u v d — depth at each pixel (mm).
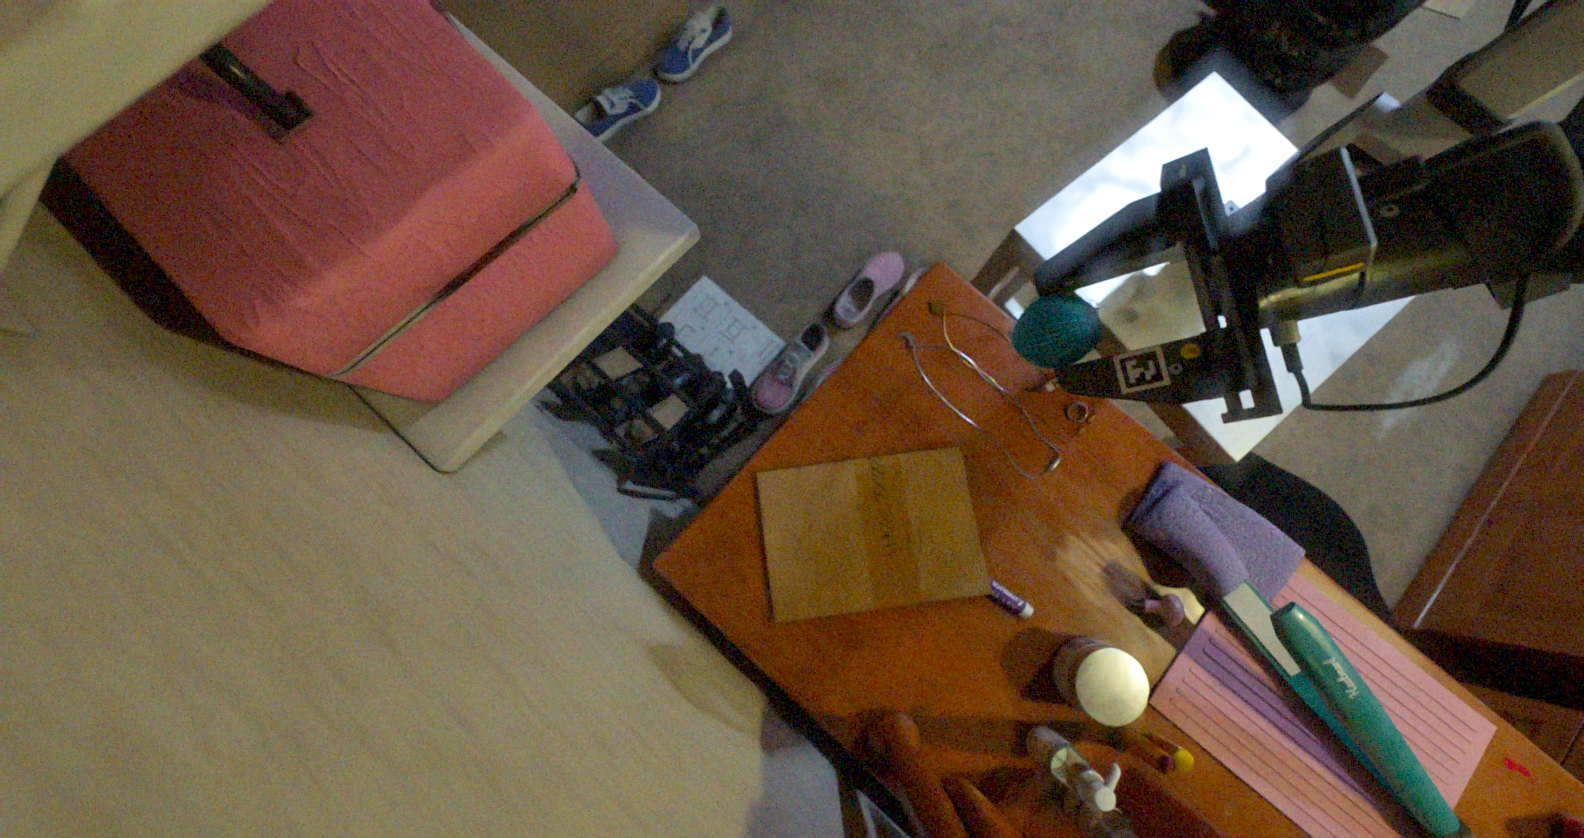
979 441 518
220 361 276
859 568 488
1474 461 1329
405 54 257
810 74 1460
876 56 1477
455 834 160
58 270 239
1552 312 1409
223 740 135
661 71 1407
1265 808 468
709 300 1334
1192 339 269
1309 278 209
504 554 336
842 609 481
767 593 486
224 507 198
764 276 1351
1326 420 1335
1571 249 215
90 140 244
